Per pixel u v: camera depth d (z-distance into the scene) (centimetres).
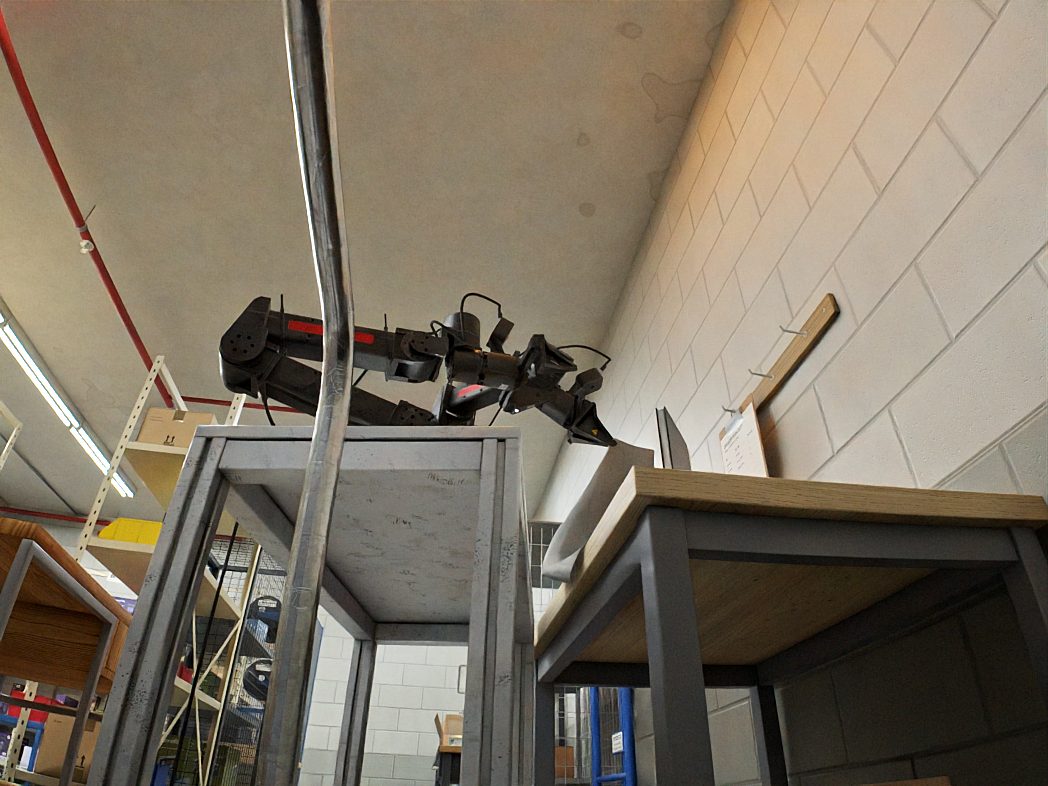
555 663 121.1
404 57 243.3
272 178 289.0
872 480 123.8
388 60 244.2
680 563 70.1
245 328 85.1
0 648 143.8
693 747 58.6
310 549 47.9
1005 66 96.3
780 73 181.6
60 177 263.4
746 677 145.2
